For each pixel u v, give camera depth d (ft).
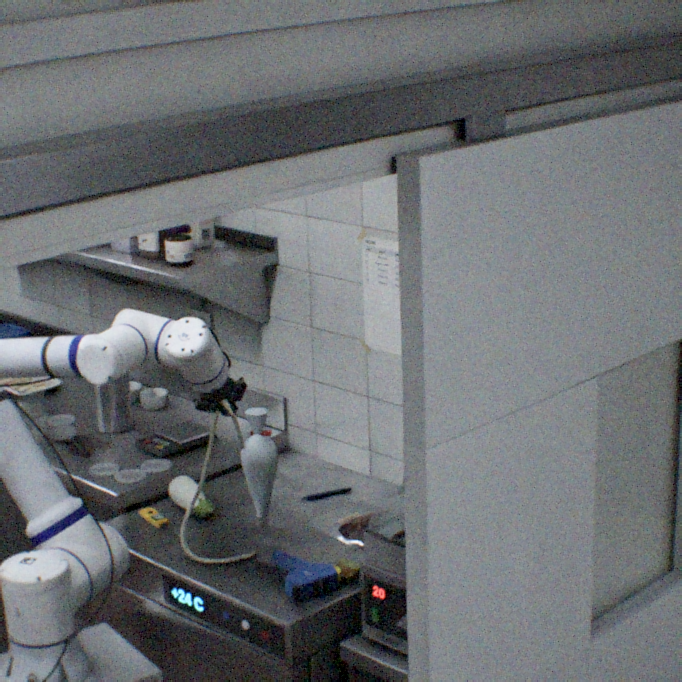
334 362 13.027
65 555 11.052
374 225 12.265
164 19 4.683
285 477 13.060
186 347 10.166
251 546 11.728
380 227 12.222
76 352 10.118
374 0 5.343
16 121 4.432
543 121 6.298
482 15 5.879
